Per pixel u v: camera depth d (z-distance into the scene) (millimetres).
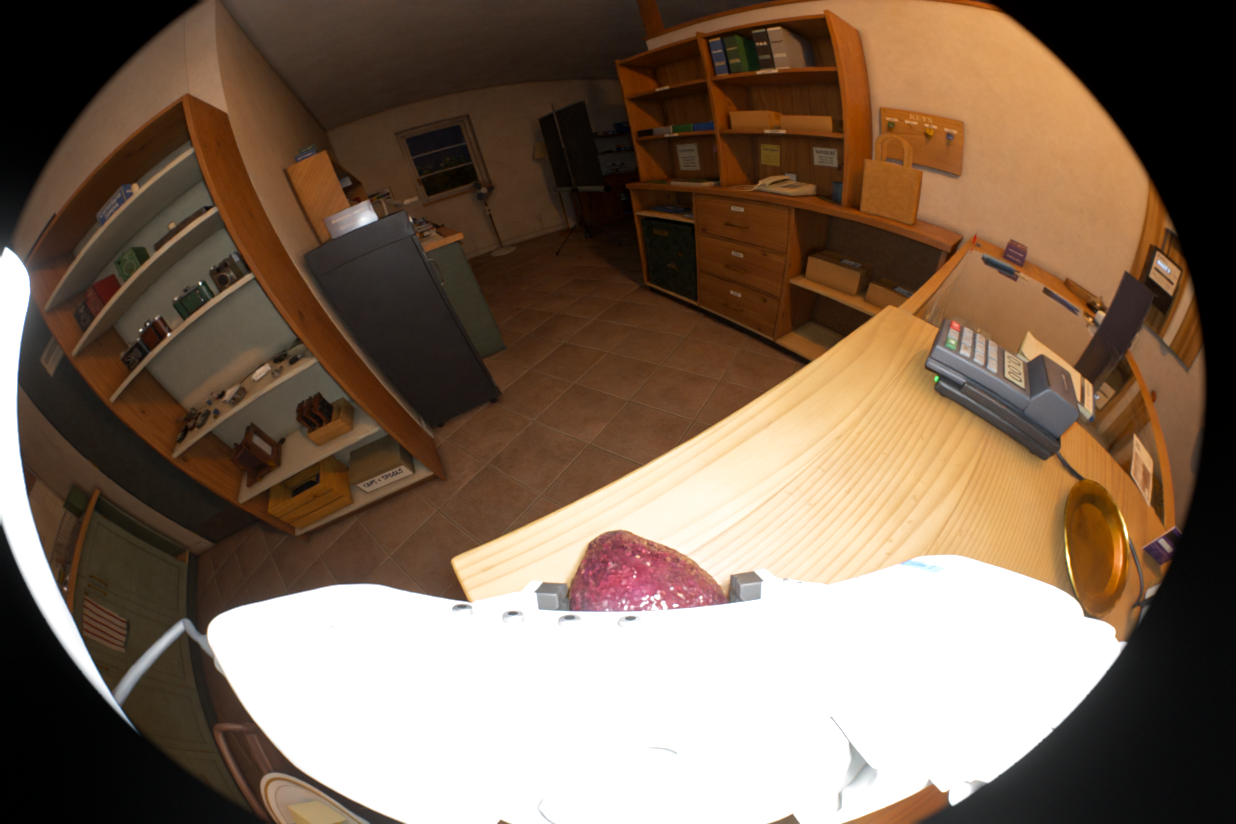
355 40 590
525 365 1854
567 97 2917
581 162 2602
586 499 207
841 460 190
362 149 2346
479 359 1435
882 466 177
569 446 1363
